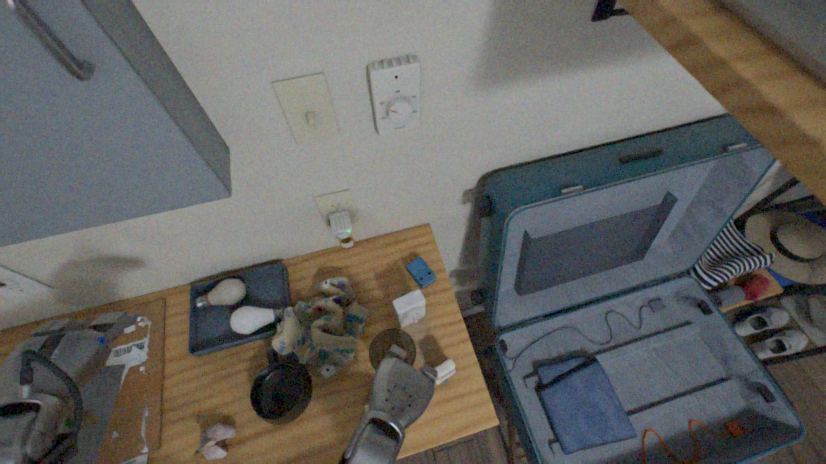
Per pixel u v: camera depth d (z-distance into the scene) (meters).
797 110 0.200
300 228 0.764
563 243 1.005
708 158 0.744
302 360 0.712
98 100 0.347
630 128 0.809
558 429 0.953
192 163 0.436
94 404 0.686
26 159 0.375
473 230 1.001
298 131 0.550
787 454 1.408
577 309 1.042
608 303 1.084
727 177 0.922
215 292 0.749
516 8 0.491
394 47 0.487
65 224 0.459
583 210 0.927
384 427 0.461
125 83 0.341
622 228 1.038
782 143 0.206
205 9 0.390
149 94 0.355
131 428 0.666
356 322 0.724
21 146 0.363
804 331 1.643
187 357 0.733
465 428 0.671
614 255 1.132
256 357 0.734
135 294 0.792
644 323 1.145
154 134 0.391
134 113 0.366
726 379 1.063
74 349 0.416
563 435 0.947
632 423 0.989
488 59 0.547
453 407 0.689
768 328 1.642
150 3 0.373
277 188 0.645
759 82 0.212
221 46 0.424
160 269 0.743
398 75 0.499
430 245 0.863
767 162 0.827
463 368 0.724
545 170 0.756
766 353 1.533
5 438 0.332
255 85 0.475
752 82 0.214
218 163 0.483
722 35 0.235
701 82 0.242
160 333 0.753
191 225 0.661
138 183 0.438
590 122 0.748
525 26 0.518
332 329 0.701
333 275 0.824
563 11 0.516
